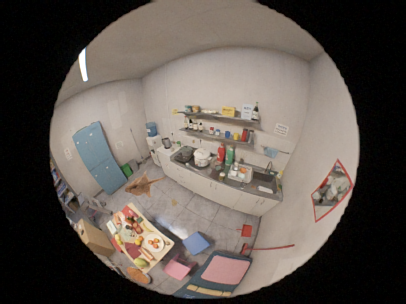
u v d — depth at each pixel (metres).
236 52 0.728
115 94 1.303
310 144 0.556
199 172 1.350
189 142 1.911
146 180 2.017
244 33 0.364
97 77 0.506
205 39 0.588
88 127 0.752
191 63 1.080
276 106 0.858
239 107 1.127
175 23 0.247
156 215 1.279
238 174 1.226
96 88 0.755
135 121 2.110
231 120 1.275
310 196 0.345
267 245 0.465
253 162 1.383
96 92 0.804
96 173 1.002
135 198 1.501
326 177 0.222
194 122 1.610
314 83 0.321
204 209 1.493
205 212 1.436
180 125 1.815
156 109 1.987
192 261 0.588
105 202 1.054
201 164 1.419
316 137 0.453
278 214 0.724
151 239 0.500
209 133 1.404
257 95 0.927
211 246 0.850
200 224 1.221
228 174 1.199
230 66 0.886
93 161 0.941
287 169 1.006
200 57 0.969
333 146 0.197
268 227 0.745
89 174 0.972
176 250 0.745
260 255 0.397
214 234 1.047
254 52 0.620
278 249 0.266
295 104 0.691
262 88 0.848
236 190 1.114
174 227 1.130
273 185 1.130
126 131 1.933
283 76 0.611
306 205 0.342
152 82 1.643
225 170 1.382
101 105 1.068
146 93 1.918
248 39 0.454
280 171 1.088
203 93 1.274
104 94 1.029
